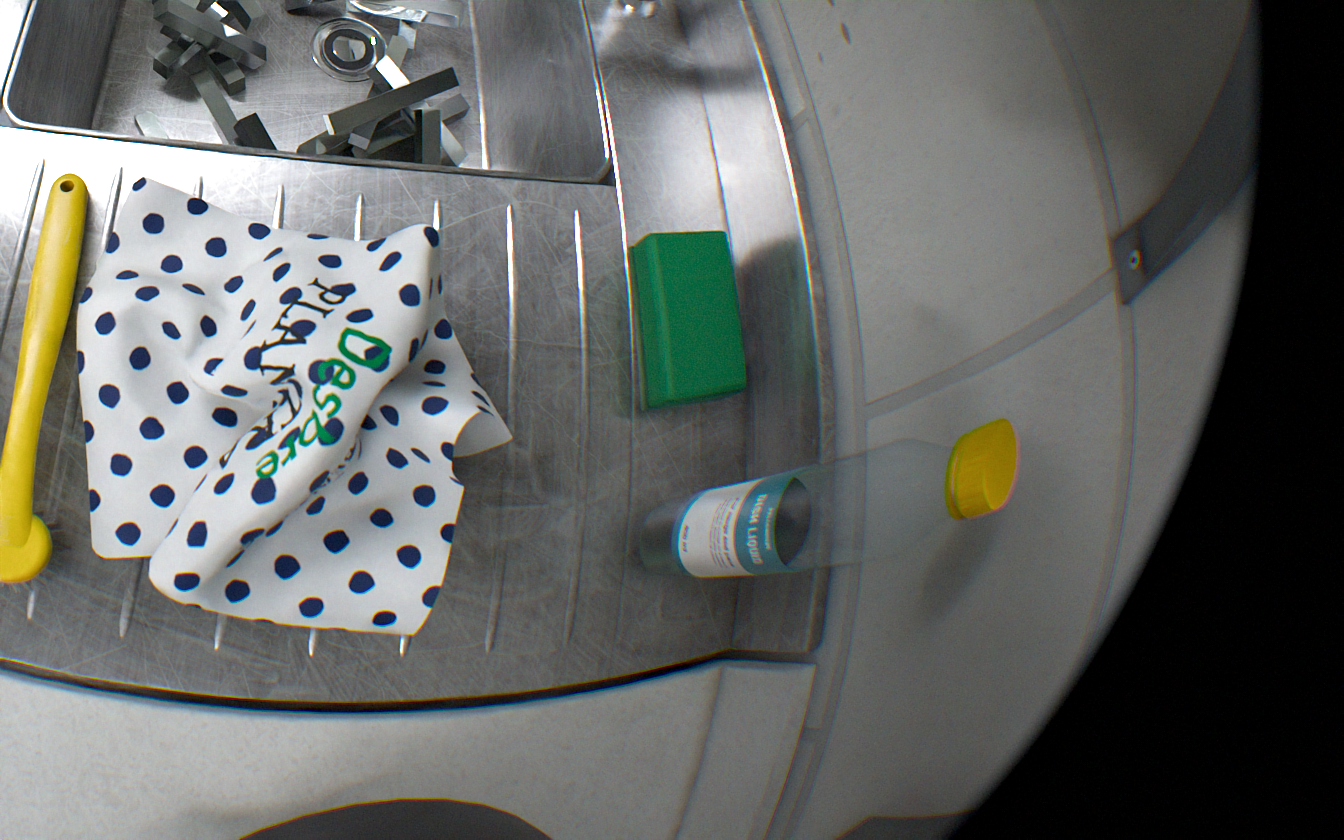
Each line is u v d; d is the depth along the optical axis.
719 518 0.235
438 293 0.371
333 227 0.436
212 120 0.725
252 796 0.246
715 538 0.230
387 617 0.291
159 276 0.419
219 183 0.458
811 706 0.147
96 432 0.370
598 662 0.261
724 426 0.327
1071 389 0.077
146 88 0.761
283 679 0.288
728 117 0.420
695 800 0.170
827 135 0.316
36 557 0.306
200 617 0.313
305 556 0.316
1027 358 0.115
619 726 0.231
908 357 0.204
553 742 0.236
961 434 0.144
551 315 0.389
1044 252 0.121
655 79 0.474
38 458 0.369
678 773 0.194
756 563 0.196
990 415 0.128
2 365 0.401
